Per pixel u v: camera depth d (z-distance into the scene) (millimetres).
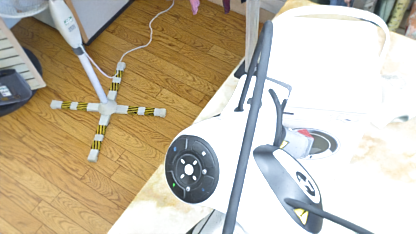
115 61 2230
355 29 716
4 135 2016
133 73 2179
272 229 416
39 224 1768
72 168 1901
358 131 697
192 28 2330
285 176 424
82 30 2122
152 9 2426
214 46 2250
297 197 417
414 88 912
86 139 1979
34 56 2227
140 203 843
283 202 413
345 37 707
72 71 2207
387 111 901
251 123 286
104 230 1739
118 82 2122
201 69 2170
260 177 423
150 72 2177
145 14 2408
